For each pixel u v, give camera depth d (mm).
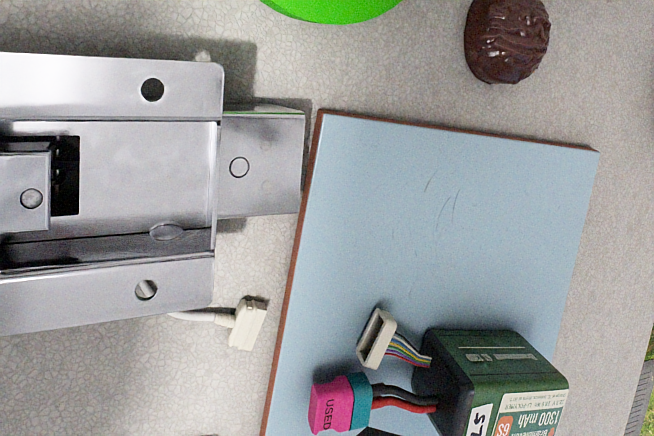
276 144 172
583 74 256
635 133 281
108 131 147
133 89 131
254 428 209
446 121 225
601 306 293
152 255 142
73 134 143
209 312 190
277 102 191
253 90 186
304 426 208
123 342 181
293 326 198
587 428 307
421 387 218
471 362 208
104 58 127
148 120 135
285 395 202
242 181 169
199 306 148
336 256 202
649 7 269
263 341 204
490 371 205
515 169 235
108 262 137
